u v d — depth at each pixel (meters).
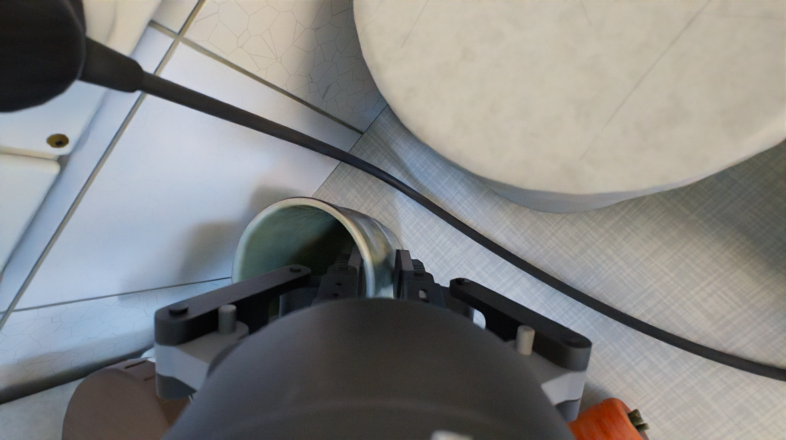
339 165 0.285
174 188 0.189
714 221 0.202
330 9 0.175
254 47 0.162
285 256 0.234
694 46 0.082
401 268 0.168
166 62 0.141
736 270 0.198
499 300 0.140
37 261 0.165
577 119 0.091
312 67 0.194
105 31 0.103
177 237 0.218
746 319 0.196
